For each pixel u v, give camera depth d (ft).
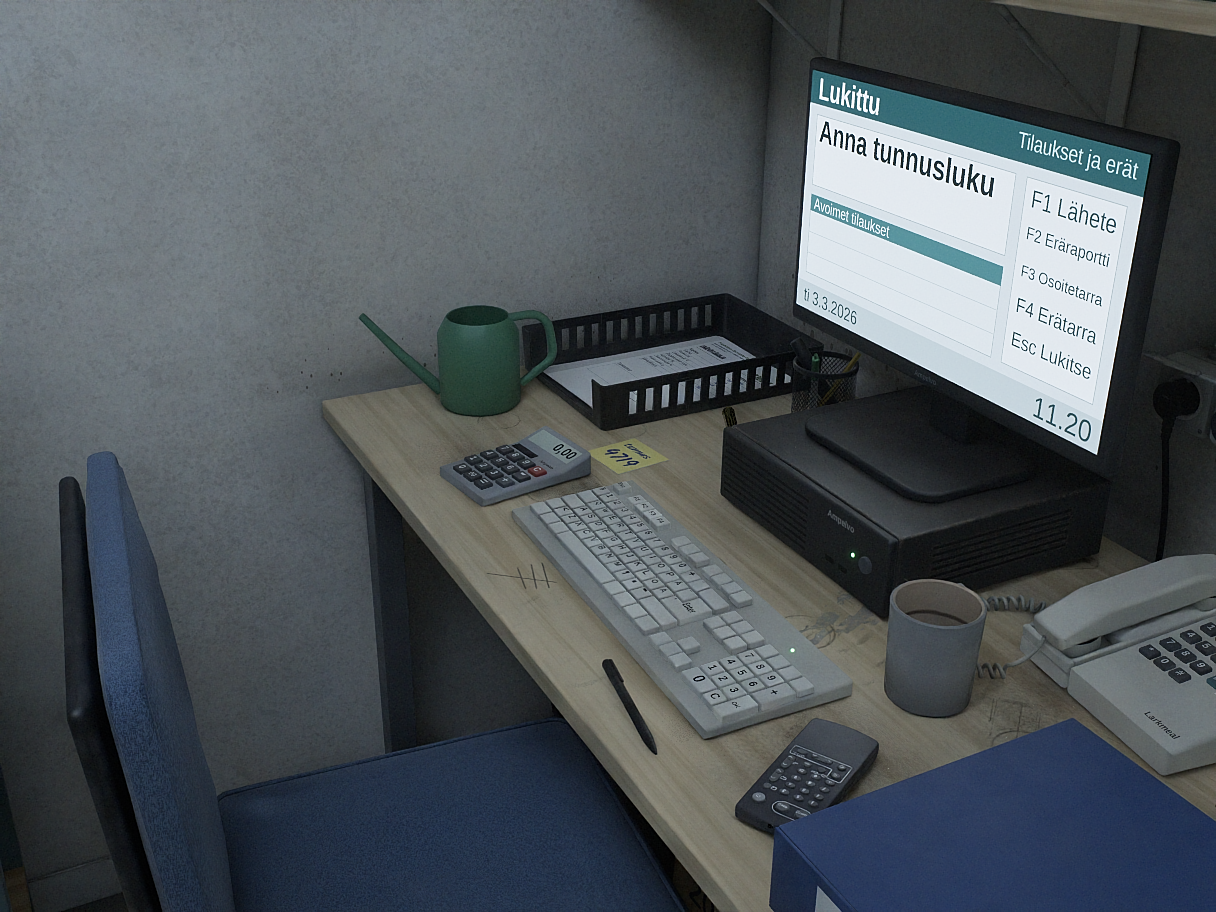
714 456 5.360
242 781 6.520
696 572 4.408
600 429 5.582
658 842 6.158
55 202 5.111
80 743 3.013
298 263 5.652
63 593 3.462
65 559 3.608
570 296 6.338
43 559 5.627
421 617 6.644
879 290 4.719
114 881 6.374
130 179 5.207
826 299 5.014
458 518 4.857
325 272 5.724
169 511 5.808
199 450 5.765
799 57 6.146
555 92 5.902
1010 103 4.025
